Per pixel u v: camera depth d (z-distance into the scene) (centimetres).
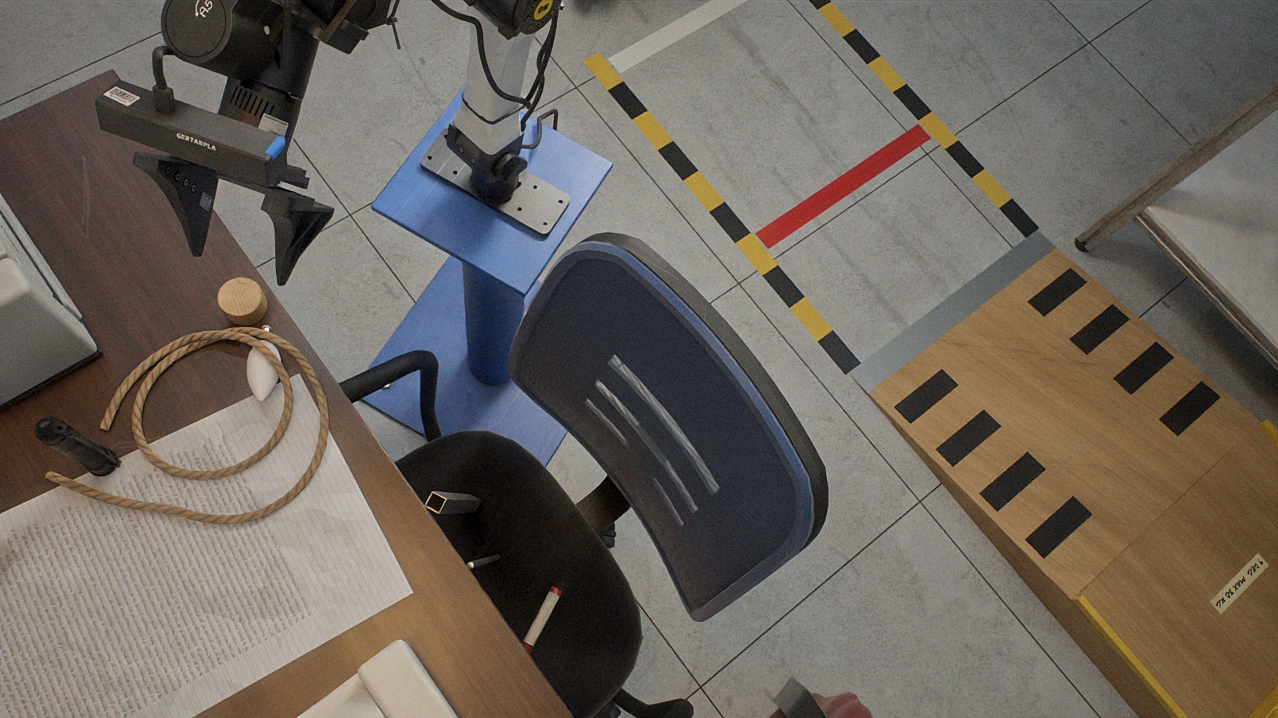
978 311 216.6
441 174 128.4
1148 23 253.8
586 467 193.4
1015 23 247.7
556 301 115.2
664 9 234.1
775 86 231.0
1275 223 208.0
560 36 227.3
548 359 125.8
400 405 191.1
